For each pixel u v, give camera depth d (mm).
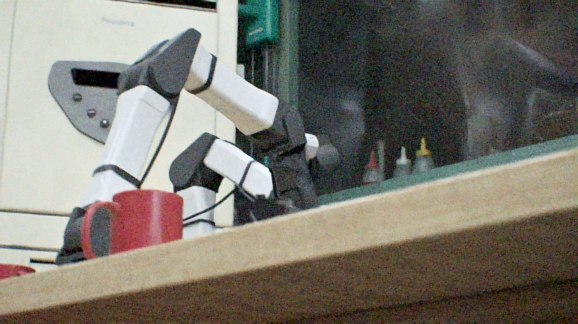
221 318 1151
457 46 4681
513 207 737
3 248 2460
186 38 1621
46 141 2545
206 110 2674
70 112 2572
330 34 4056
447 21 4664
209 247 949
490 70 4843
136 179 1528
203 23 2736
